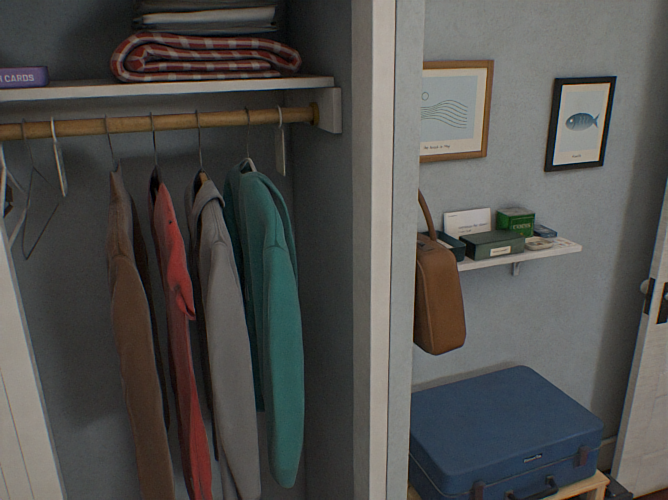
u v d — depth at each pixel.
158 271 1.507
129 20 1.295
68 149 1.337
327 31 1.144
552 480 1.645
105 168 1.379
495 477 1.567
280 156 1.217
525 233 1.788
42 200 1.353
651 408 2.134
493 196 1.804
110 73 1.317
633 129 1.917
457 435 1.656
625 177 1.974
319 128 1.274
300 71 1.354
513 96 1.712
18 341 0.823
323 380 1.523
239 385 1.093
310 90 1.237
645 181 2.013
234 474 1.165
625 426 2.134
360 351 1.091
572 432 1.656
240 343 1.065
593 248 2.029
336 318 1.340
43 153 1.322
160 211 1.045
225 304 1.021
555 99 1.747
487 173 1.768
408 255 1.000
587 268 2.051
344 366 1.330
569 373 2.199
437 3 1.536
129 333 0.984
